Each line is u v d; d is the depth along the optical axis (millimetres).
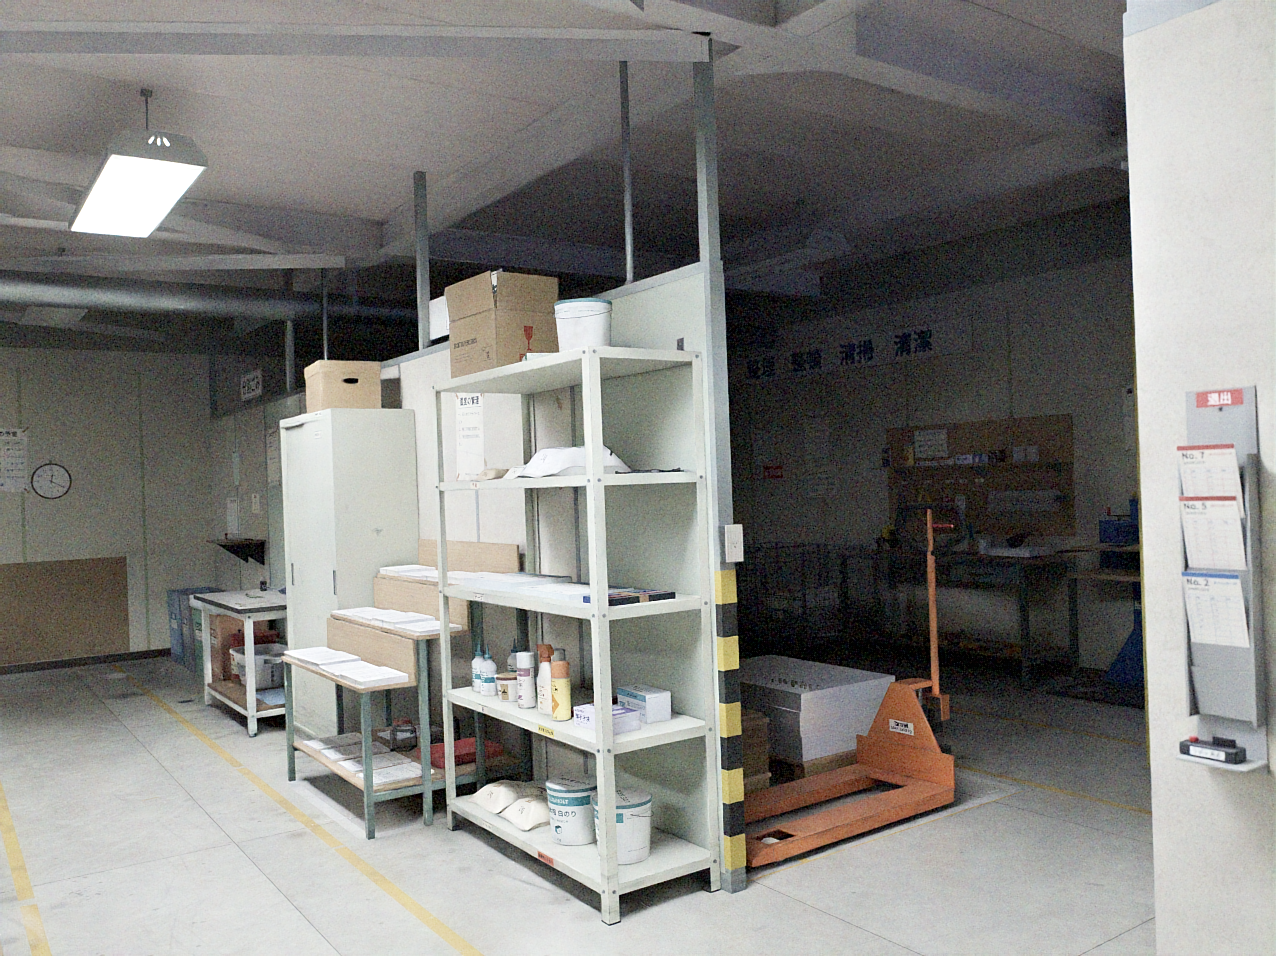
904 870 3590
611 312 3609
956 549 7537
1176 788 1643
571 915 3316
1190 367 1607
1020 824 4010
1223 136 1555
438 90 4330
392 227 6317
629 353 3320
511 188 5133
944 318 7565
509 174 5073
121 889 3661
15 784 5084
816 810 4275
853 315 8296
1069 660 6815
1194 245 1596
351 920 3334
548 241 7046
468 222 6502
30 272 5869
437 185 5651
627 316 3845
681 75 3931
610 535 3981
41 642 8549
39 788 5000
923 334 7715
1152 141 1645
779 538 9084
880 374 8082
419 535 5496
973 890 3394
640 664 3840
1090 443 6650
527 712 3746
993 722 5654
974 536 7405
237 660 6715
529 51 3382
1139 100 1660
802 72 4278
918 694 4495
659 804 3766
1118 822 3987
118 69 3986
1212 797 1596
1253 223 1524
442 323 5293
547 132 4762
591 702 3762
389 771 4376
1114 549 6025
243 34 3268
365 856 3920
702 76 3454
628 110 3865
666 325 3648
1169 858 1655
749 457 9380
